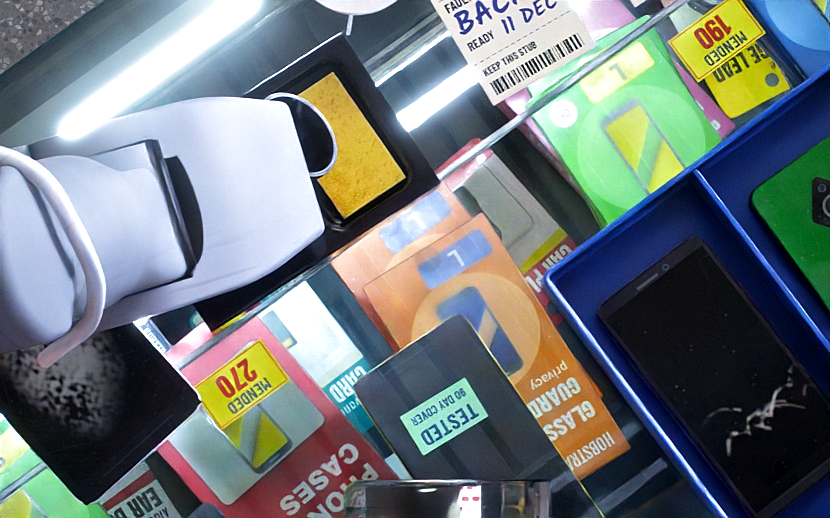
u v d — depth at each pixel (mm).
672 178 1174
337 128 1184
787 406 1176
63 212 849
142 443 1179
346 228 1175
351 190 1181
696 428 1175
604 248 1194
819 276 1183
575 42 1208
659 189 1173
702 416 1176
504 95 1205
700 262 1184
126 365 1183
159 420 1180
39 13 2176
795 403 1176
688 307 1181
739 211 1196
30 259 833
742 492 1172
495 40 1208
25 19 2176
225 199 1003
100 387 1182
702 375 1178
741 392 1177
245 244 1006
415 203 1200
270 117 1032
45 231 848
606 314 1181
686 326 1180
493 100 1205
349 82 1187
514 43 1208
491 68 1206
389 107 1181
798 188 1188
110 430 1180
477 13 1209
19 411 1181
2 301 823
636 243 1195
